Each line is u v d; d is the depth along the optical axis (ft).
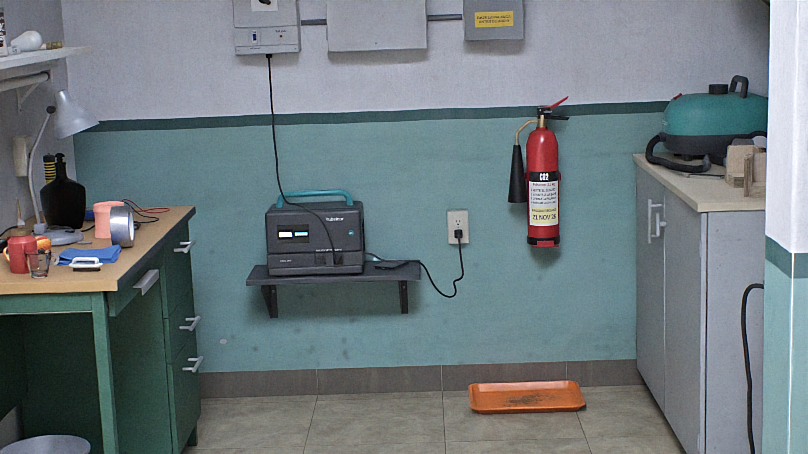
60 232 11.359
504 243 14.729
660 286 13.221
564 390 14.905
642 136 14.476
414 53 14.328
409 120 14.471
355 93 14.420
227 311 14.923
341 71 14.375
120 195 14.674
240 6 13.935
